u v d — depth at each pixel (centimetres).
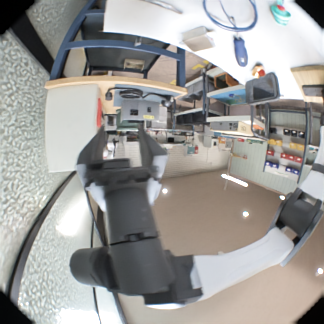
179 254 127.0
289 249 7.7
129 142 285.5
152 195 14.8
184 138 411.7
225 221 189.5
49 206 27.6
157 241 9.3
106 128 133.0
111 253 7.9
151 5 6.2
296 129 121.5
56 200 34.2
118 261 7.0
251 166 239.9
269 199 244.2
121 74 134.0
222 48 15.6
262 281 55.6
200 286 8.2
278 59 10.4
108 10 5.6
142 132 15.9
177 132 393.8
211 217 205.7
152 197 15.3
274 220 14.3
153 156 13.0
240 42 10.4
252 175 237.7
